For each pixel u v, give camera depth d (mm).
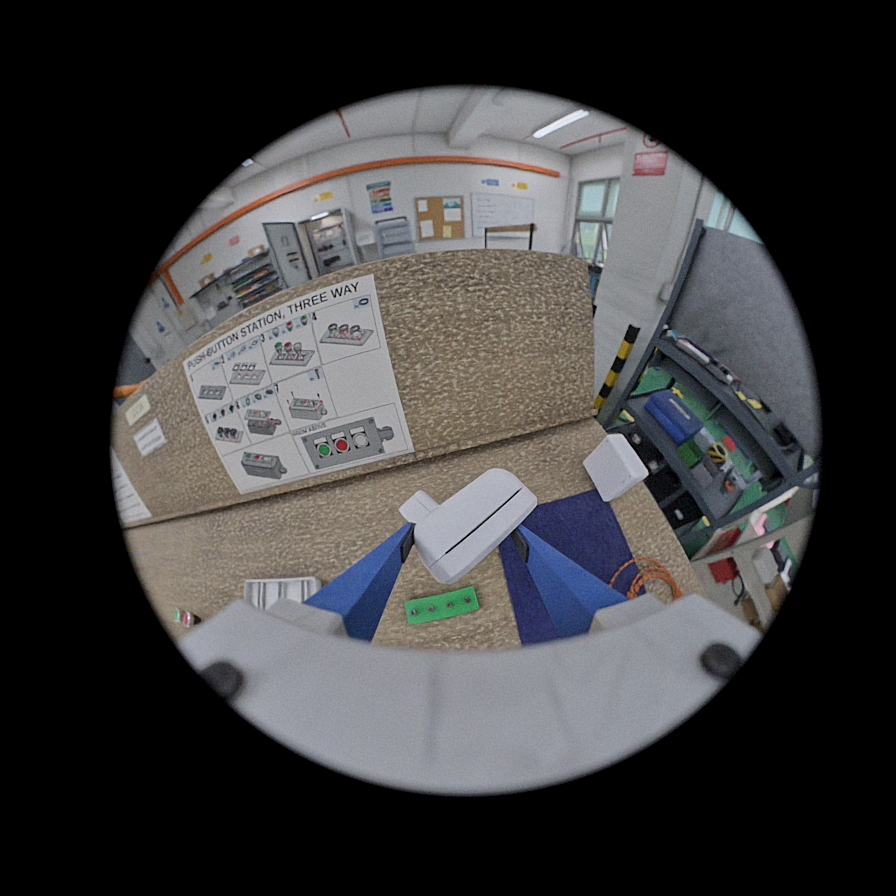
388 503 331
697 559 638
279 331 232
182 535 241
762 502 310
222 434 254
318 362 269
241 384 240
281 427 287
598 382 1186
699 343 488
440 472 366
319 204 1773
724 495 568
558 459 373
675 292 482
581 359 370
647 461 964
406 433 348
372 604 55
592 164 1553
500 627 213
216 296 1925
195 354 187
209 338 190
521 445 397
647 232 493
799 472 206
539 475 355
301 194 1516
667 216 372
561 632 52
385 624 214
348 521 309
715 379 511
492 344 324
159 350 1481
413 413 339
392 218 2207
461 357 322
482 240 3057
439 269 260
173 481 235
